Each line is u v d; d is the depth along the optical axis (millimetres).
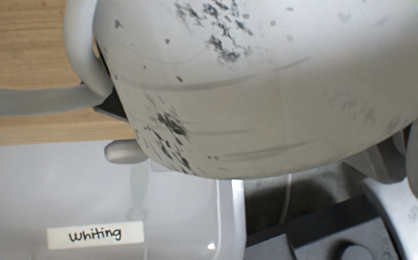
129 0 167
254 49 163
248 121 170
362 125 171
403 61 171
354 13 164
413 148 352
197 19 163
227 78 167
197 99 171
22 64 577
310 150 172
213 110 171
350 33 165
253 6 160
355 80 168
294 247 1190
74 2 166
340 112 169
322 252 1188
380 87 170
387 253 1187
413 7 170
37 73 575
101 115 570
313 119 169
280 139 171
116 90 205
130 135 594
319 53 164
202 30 163
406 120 175
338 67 166
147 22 167
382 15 166
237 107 169
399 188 1243
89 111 570
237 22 161
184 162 182
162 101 176
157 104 178
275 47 163
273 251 1209
